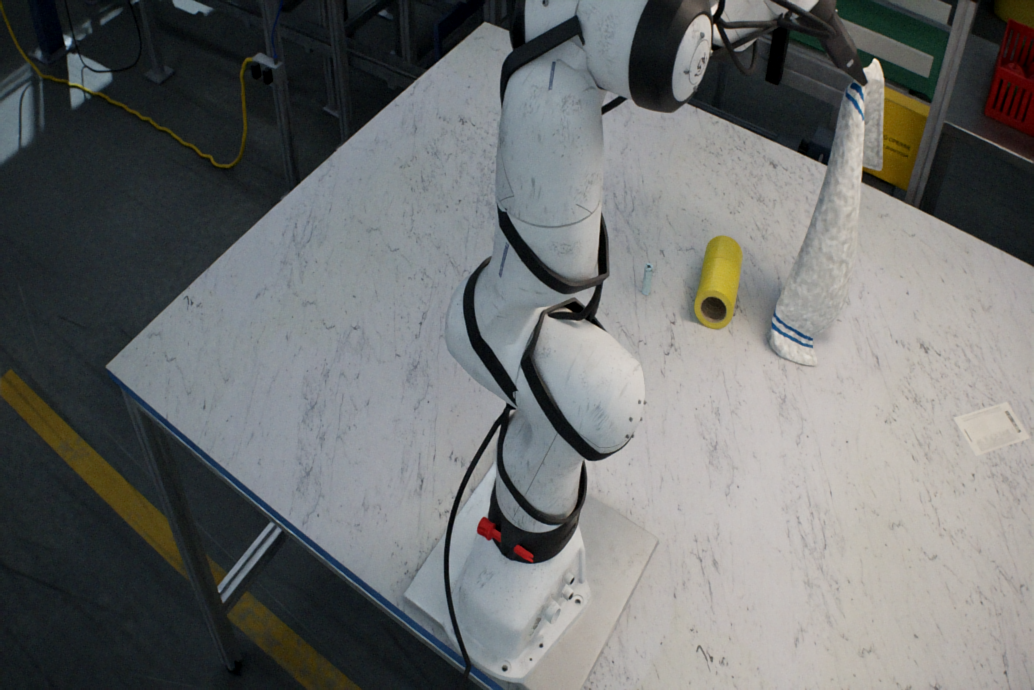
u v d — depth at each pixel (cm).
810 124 354.9
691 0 74.1
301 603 219.2
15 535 229.2
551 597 113.1
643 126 192.3
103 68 386.2
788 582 122.0
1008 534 125.9
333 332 152.7
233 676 206.2
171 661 208.0
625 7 74.9
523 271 85.6
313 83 371.9
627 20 74.9
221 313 155.7
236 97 366.3
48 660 206.4
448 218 172.0
